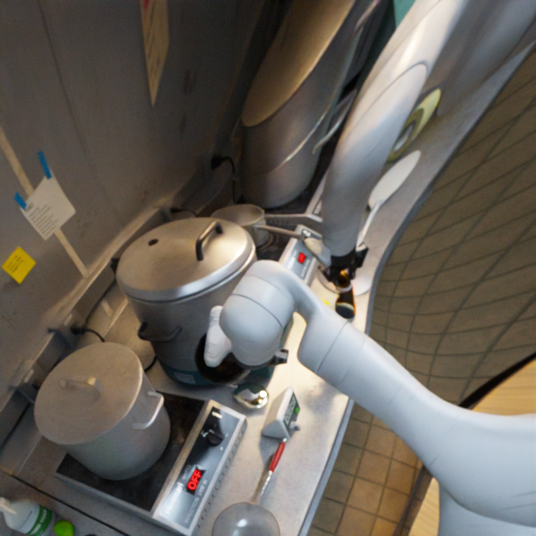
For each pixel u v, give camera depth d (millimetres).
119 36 875
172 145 1072
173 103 1042
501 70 1086
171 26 999
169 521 792
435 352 1674
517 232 1828
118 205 979
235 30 1218
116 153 900
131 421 701
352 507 1563
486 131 2173
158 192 1089
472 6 511
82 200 864
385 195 1065
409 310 1837
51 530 1000
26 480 1035
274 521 748
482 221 1926
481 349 1604
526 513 276
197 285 712
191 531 790
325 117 1020
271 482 827
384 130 501
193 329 812
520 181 1952
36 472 1057
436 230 2012
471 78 501
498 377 995
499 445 266
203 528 840
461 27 517
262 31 1299
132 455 769
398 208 1039
